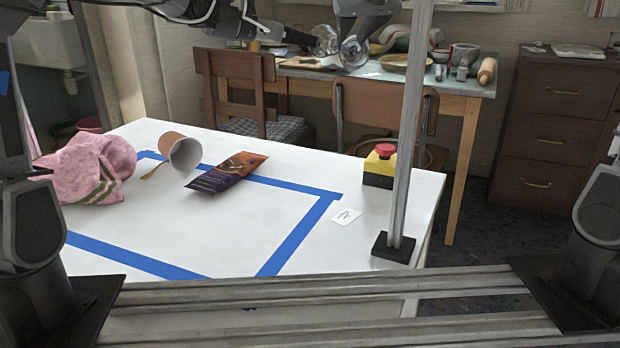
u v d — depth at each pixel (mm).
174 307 533
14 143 391
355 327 479
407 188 592
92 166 772
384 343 468
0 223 398
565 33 2032
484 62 1699
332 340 462
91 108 3269
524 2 2035
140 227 708
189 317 531
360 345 467
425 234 694
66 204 774
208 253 646
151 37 1664
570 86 1816
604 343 1418
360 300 552
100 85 1653
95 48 1593
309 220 728
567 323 477
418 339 469
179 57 1839
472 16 2156
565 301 508
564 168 1977
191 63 1923
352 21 703
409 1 2195
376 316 533
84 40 1580
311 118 2800
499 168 2098
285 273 606
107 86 1678
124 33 1571
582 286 499
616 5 1824
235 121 1903
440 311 1545
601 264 476
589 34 1996
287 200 789
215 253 646
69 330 466
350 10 669
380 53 2009
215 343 458
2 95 373
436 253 1850
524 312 500
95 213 747
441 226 2038
